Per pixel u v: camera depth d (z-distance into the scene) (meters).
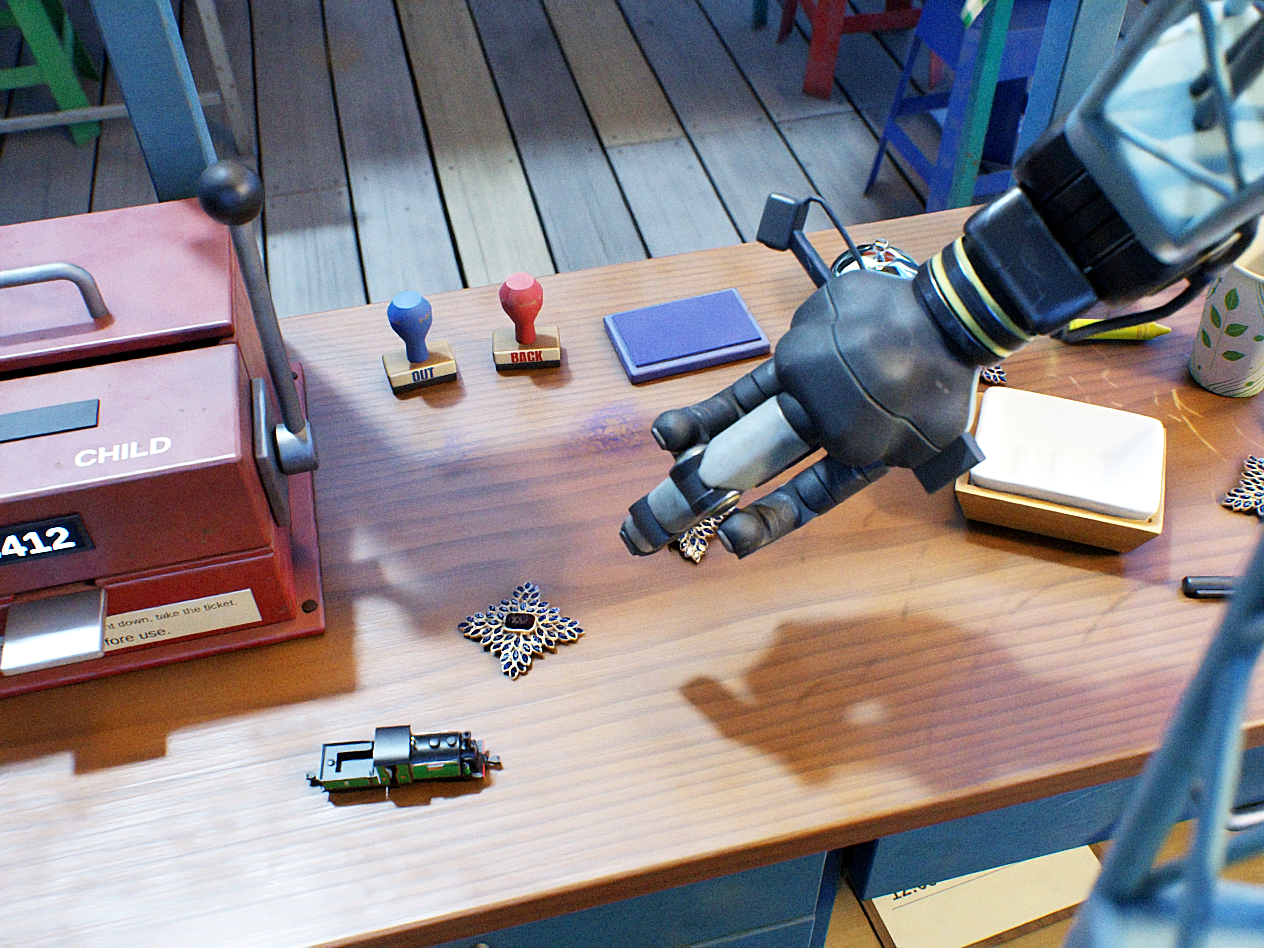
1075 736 0.695
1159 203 0.449
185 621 0.726
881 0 3.167
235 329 0.724
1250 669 0.249
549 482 0.839
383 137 2.750
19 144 2.760
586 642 0.746
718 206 2.539
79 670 0.729
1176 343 0.927
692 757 0.690
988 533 0.800
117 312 0.717
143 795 0.680
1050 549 0.790
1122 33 3.017
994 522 0.798
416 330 0.868
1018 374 0.906
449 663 0.737
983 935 1.083
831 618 0.755
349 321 0.964
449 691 0.724
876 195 2.557
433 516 0.820
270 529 0.705
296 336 0.953
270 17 3.167
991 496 0.771
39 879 0.647
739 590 0.772
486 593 0.774
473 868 0.647
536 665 0.735
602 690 0.722
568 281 0.994
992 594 0.765
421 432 0.876
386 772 0.664
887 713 0.707
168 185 0.822
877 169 2.561
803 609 0.760
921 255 1.009
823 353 0.568
